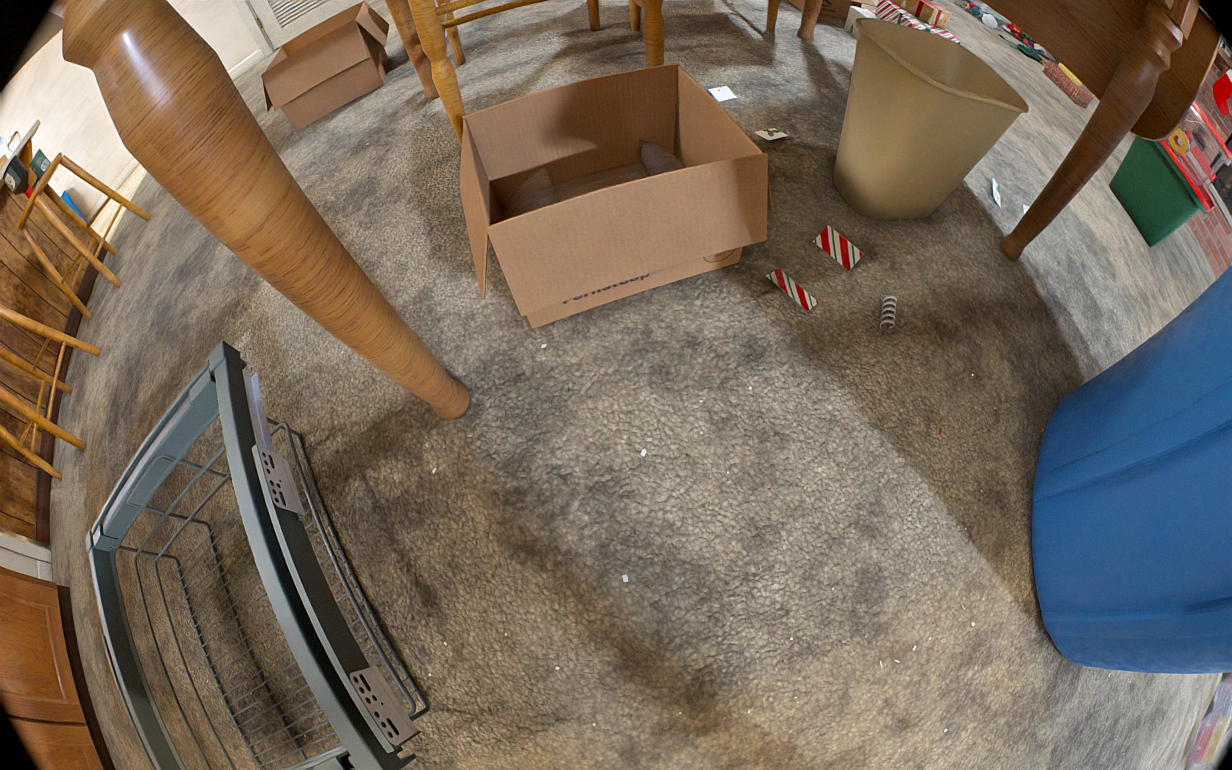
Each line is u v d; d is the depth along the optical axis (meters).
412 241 0.630
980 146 0.420
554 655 0.419
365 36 0.733
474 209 0.438
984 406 0.492
